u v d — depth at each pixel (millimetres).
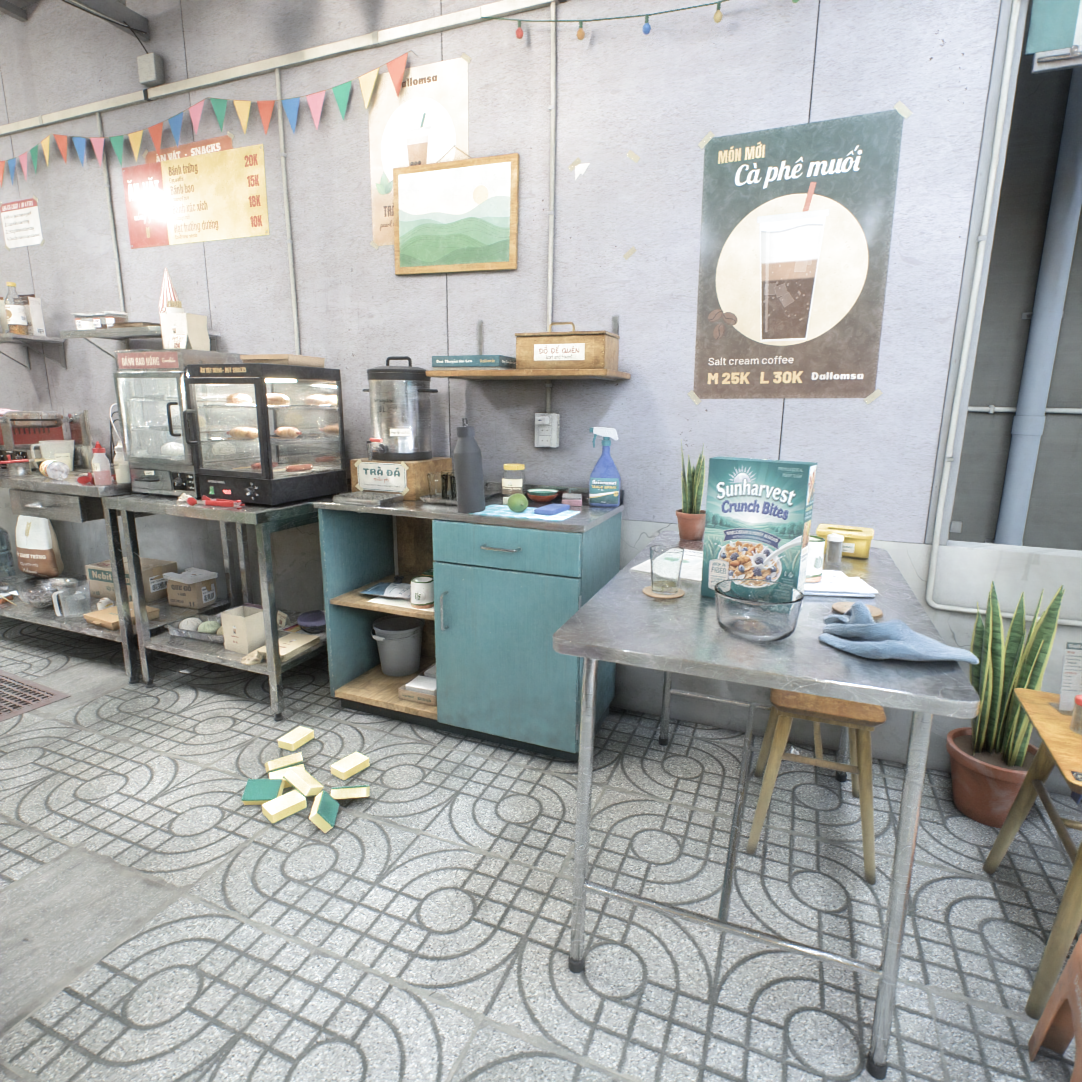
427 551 2554
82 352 3148
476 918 1416
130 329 2637
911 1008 1215
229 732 2194
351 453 2642
